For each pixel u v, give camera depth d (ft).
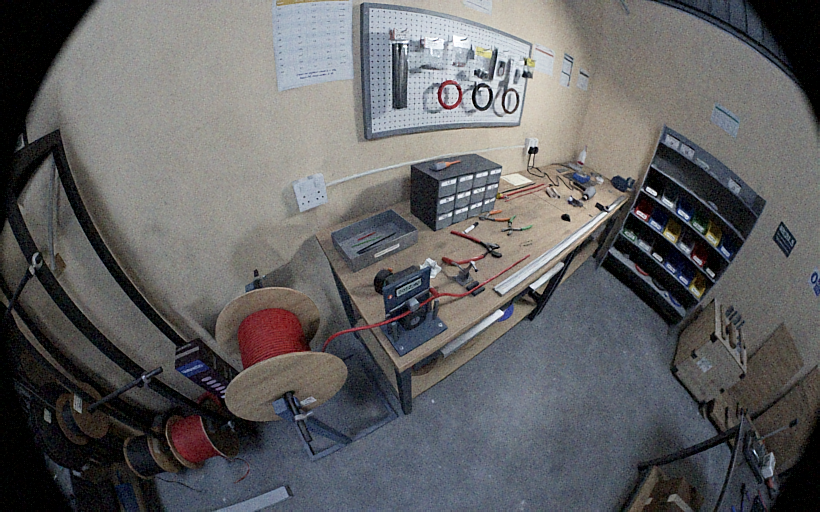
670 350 4.895
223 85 1.557
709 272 3.643
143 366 2.358
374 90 2.620
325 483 3.154
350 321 4.953
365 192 3.709
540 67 3.821
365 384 4.721
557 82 4.395
